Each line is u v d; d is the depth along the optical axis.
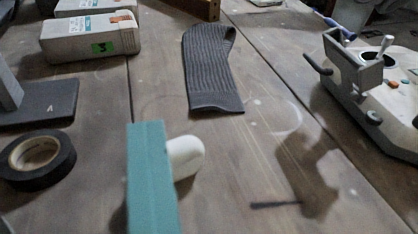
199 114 0.313
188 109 0.319
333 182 0.247
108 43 0.383
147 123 0.152
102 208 0.220
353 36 0.470
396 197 0.238
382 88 0.286
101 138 0.279
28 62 0.388
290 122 0.308
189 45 0.427
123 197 0.228
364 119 0.269
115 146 0.271
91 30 0.371
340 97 0.319
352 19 2.021
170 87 0.352
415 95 0.278
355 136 0.294
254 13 0.565
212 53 0.408
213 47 0.424
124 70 0.380
